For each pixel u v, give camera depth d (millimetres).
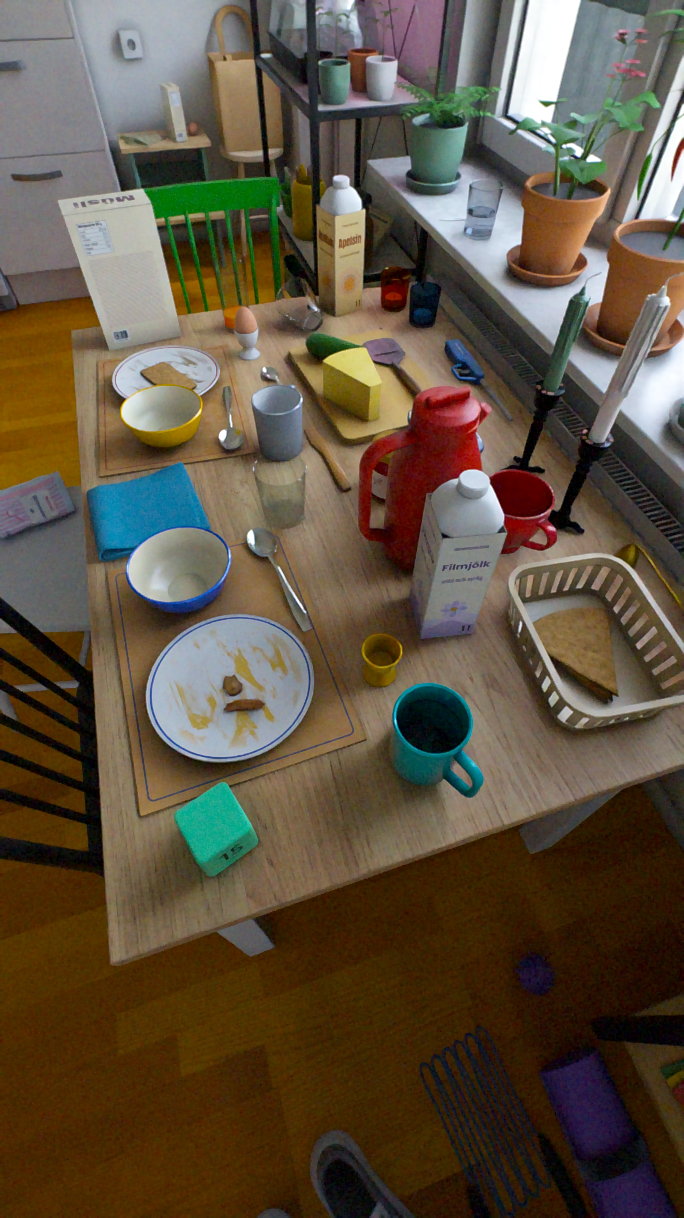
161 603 691
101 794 615
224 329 1210
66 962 1147
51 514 1240
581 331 995
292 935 1177
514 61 1351
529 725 667
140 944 532
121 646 724
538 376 1306
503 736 658
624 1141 916
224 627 723
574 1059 998
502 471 797
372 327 1220
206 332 1202
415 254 1861
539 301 1060
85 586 1156
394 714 569
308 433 992
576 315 712
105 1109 1017
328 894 1223
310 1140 994
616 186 1130
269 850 582
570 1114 951
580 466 769
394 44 1629
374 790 619
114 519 844
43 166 2360
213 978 1132
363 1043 1073
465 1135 995
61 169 2384
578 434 1181
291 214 2018
